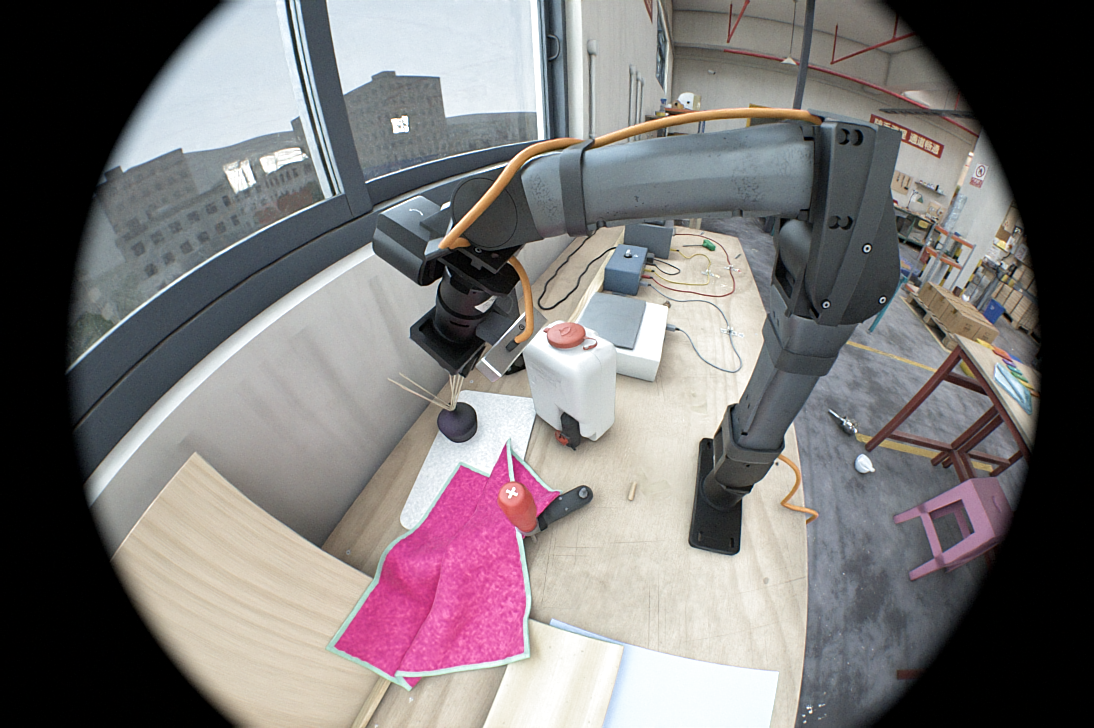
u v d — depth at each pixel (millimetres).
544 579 330
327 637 195
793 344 183
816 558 839
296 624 177
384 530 373
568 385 380
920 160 3438
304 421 326
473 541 330
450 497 411
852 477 1057
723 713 182
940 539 682
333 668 185
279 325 273
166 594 95
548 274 932
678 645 254
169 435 162
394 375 479
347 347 377
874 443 1093
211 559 139
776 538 332
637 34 1448
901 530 795
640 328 606
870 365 1610
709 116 156
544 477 441
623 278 795
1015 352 1506
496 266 223
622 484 426
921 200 3688
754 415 251
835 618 645
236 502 173
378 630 239
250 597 154
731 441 279
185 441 178
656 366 545
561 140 168
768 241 3403
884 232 102
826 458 1163
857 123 87
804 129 101
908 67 1882
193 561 125
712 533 347
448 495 414
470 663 248
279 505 292
